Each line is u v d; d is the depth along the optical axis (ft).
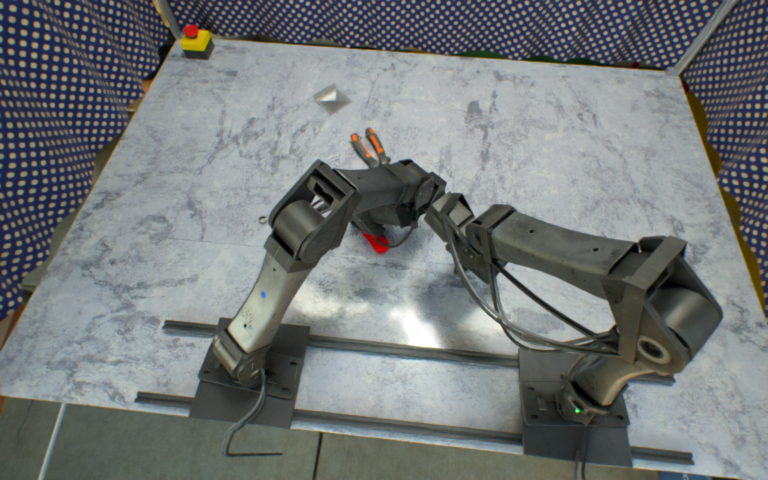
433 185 2.398
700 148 3.526
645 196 3.263
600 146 3.517
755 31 3.214
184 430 4.905
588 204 3.222
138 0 3.751
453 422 2.455
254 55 4.067
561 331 2.732
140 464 4.728
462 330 2.730
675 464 2.355
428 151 3.476
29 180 2.792
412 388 2.548
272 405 2.415
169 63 4.014
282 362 2.505
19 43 2.670
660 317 1.280
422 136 3.559
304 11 3.906
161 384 2.550
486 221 1.859
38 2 2.717
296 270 1.836
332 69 3.974
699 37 3.645
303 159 3.424
